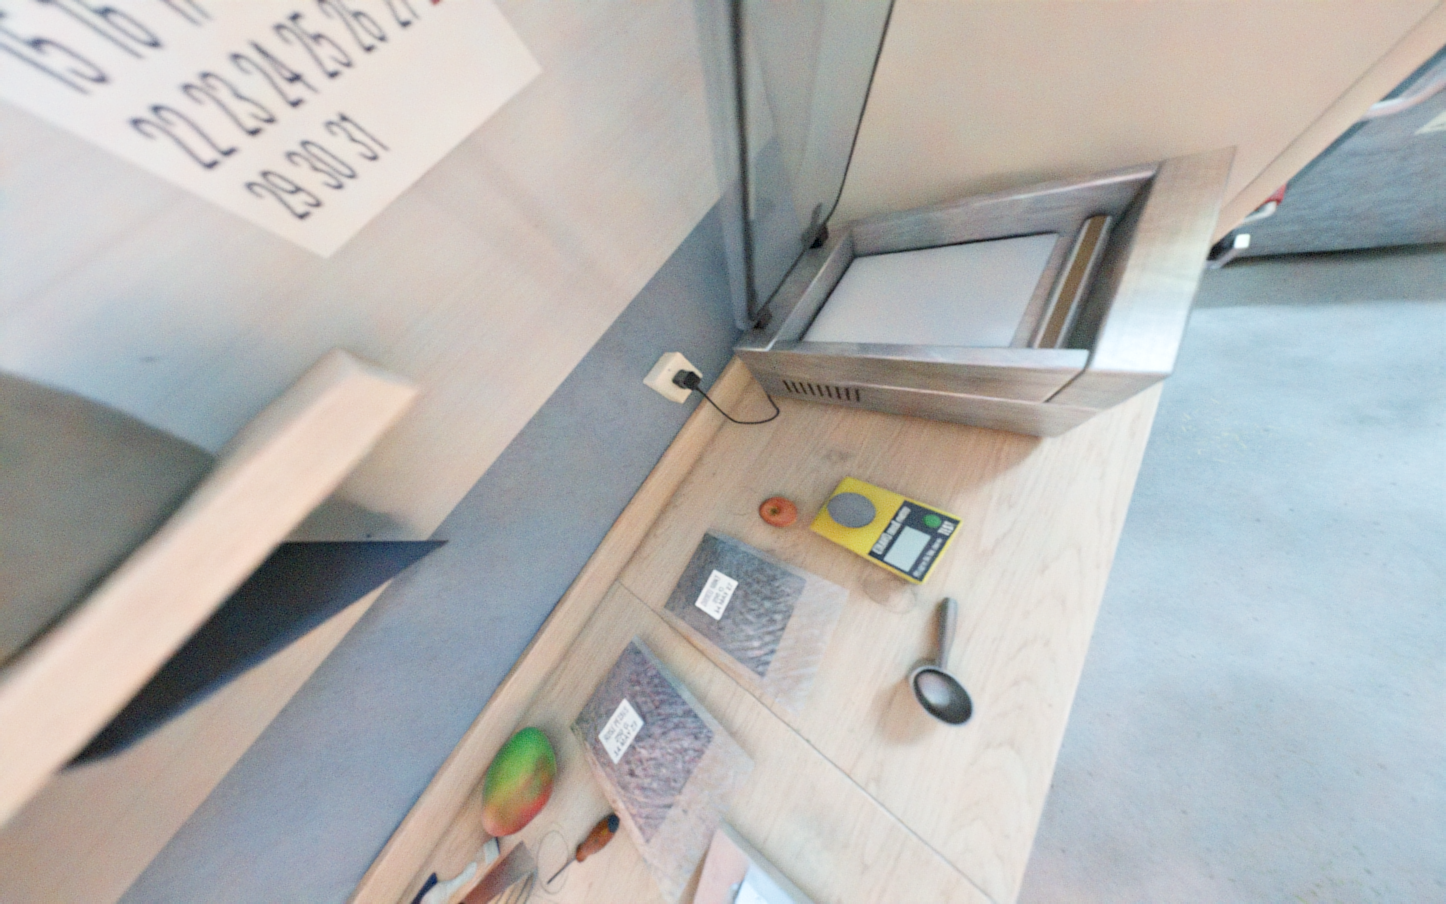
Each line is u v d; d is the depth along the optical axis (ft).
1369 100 0.963
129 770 0.757
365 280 0.754
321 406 0.348
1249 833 1.991
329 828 1.182
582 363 1.266
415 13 0.668
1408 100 1.009
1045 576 1.097
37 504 0.317
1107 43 1.004
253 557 0.351
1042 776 0.897
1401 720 1.963
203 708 0.813
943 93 1.244
